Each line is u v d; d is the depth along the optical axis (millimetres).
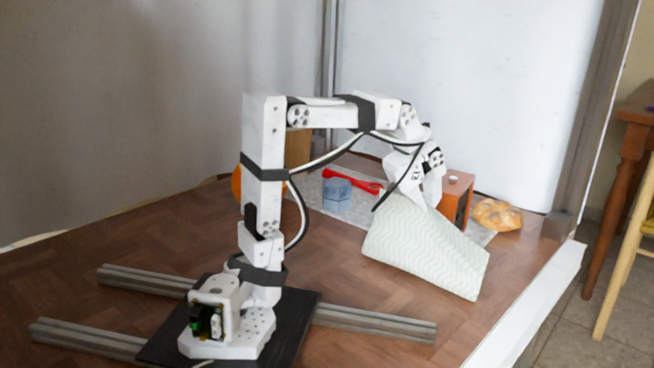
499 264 706
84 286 619
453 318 588
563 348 1550
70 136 713
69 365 494
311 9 1033
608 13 673
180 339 479
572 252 751
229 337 457
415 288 643
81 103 717
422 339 540
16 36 628
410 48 963
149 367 494
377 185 936
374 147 1117
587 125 741
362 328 553
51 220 737
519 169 871
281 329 520
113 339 508
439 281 631
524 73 819
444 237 615
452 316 591
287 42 1020
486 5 841
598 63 700
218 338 450
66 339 508
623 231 2323
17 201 698
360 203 873
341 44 1078
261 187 452
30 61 647
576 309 1742
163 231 759
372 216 827
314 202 870
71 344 511
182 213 819
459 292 614
